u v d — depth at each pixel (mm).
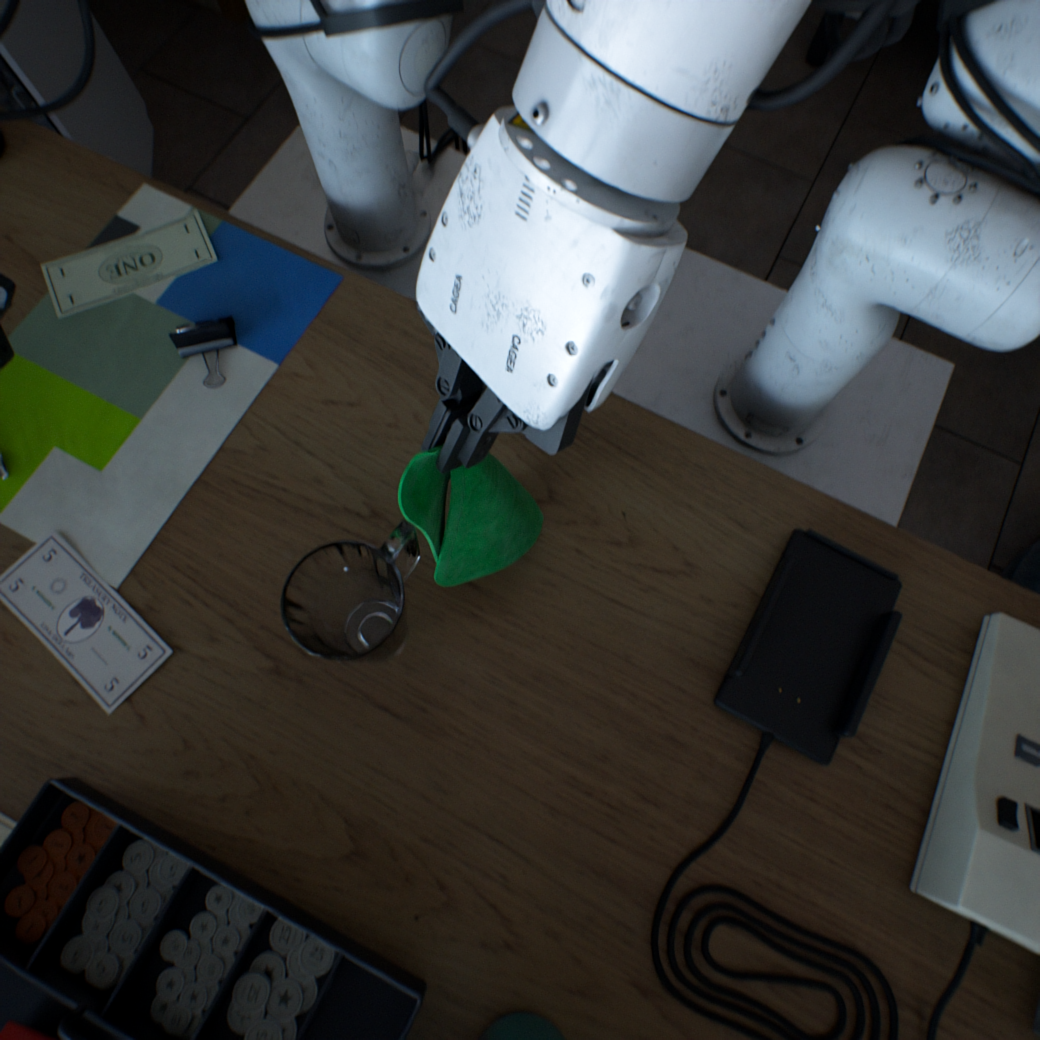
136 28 1750
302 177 814
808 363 579
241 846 499
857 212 450
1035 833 460
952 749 518
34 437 592
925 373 748
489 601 558
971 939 466
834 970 478
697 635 552
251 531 572
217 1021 434
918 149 447
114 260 648
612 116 206
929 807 516
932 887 471
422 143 800
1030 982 482
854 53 217
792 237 1589
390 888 493
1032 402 1469
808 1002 476
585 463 596
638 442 603
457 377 331
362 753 520
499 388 303
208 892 454
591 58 202
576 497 586
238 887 437
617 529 578
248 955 444
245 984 436
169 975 439
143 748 518
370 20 472
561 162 238
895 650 551
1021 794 479
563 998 474
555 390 281
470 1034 466
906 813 514
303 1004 436
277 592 557
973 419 1454
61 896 451
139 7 1772
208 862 451
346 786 513
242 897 455
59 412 600
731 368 734
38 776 511
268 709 529
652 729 530
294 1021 433
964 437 1442
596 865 500
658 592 562
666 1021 471
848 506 588
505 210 257
